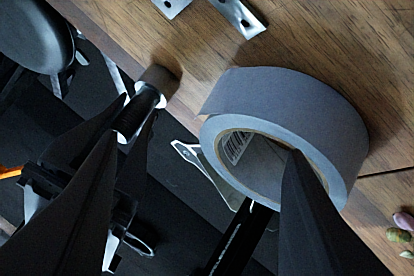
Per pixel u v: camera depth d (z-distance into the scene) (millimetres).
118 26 354
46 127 3366
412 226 340
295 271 108
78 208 91
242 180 347
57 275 76
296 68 290
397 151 299
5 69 2915
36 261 78
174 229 3653
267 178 354
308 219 102
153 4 312
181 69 356
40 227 85
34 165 302
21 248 80
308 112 273
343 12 238
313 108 275
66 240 83
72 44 937
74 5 362
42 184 298
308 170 114
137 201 305
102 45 388
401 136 286
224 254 2002
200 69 343
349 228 96
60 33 885
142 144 330
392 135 290
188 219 3289
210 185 2634
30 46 949
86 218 92
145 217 3829
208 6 287
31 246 81
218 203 2778
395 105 269
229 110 286
